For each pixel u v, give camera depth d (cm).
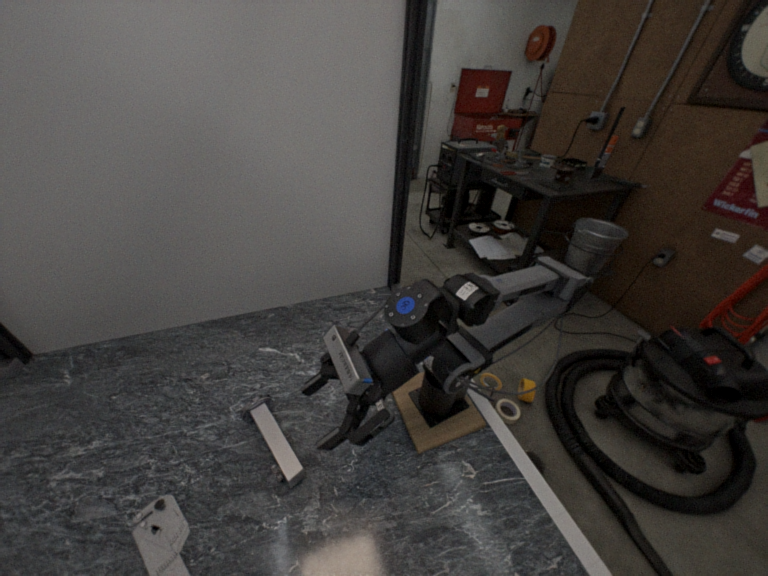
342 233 73.0
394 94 58.9
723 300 148.2
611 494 113.5
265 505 43.4
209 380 60.1
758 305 147.5
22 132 44.0
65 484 44.6
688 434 117.8
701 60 152.2
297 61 50.5
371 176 67.1
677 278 176.8
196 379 60.2
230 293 71.7
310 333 71.8
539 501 45.2
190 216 58.7
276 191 61.7
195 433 51.4
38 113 43.4
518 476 47.9
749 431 142.4
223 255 65.6
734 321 156.6
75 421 52.3
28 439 49.6
